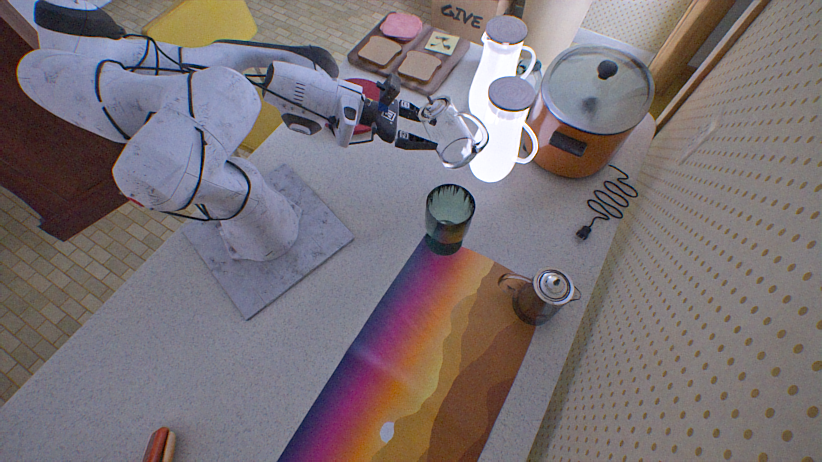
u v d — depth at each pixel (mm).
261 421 711
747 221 463
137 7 2469
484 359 762
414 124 1042
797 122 468
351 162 983
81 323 1538
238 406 722
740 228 469
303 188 936
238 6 1316
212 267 840
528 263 857
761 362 333
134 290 825
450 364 757
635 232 861
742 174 532
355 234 889
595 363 694
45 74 556
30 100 1306
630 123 803
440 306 810
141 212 1774
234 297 810
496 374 749
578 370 760
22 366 1463
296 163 981
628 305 684
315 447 691
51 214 1590
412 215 912
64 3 615
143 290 826
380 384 737
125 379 743
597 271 849
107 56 672
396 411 718
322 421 710
